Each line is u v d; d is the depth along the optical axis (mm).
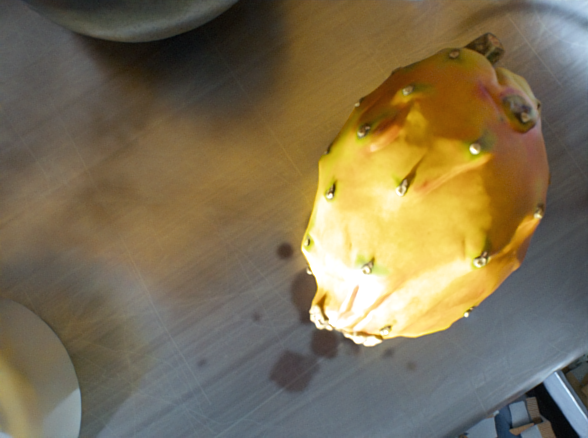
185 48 185
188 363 178
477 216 119
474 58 131
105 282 181
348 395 176
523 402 297
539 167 127
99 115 184
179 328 179
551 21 181
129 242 181
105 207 182
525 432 291
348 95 182
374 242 123
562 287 176
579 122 179
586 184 178
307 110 182
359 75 182
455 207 119
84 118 185
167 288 180
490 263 125
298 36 184
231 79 184
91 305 180
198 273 180
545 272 176
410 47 182
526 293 176
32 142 185
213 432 176
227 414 177
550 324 176
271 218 180
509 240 125
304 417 176
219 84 184
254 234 180
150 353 179
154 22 145
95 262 181
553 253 177
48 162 184
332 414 176
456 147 119
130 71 185
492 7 182
